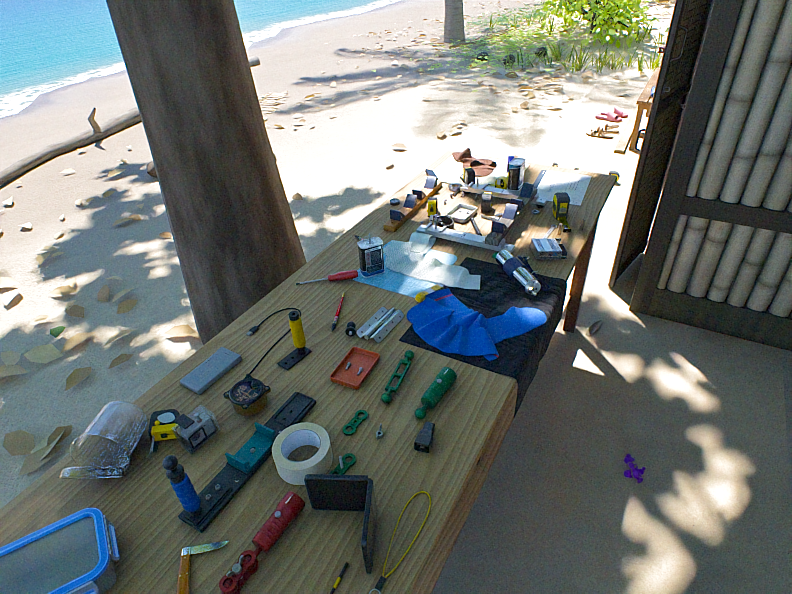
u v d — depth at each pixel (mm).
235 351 1310
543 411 2117
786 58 1781
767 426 1994
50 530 848
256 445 1038
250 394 1118
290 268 2384
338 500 912
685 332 2472
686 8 2055
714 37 1845
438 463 1007
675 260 2401
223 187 2013
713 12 1807
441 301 1436
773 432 1970
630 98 5737
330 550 874
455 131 5007
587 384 2227
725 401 2109
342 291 1507
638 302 2580
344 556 864
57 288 3082
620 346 2414
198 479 1002
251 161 2047
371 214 1907
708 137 2035
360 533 897
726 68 1882
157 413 1097
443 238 1699
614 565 1594
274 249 2277
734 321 2386
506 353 1254
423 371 1219
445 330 1330
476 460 1017
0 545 905
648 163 2463
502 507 1776
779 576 1537
